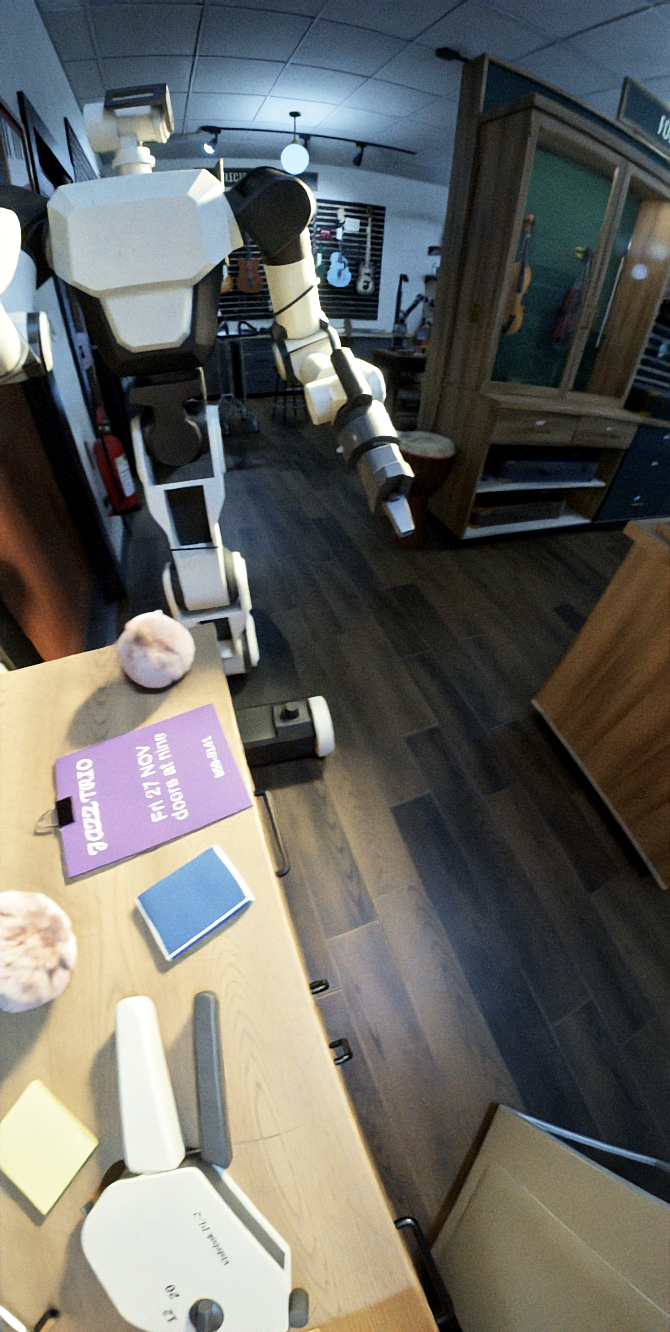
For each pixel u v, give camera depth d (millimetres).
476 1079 689
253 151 2665
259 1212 163
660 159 1027
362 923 960
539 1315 174
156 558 2071
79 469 1347
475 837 1120
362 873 1051
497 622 1781
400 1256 140
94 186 321
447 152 2482
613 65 842
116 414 2479
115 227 358
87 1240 117
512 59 1031
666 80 796
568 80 1081
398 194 3491
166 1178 156
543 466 1961
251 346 4123
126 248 383
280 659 1364
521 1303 204
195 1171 162
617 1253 187
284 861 477
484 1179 469
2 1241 113
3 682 486
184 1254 121
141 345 501
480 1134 600
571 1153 371
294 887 1021
